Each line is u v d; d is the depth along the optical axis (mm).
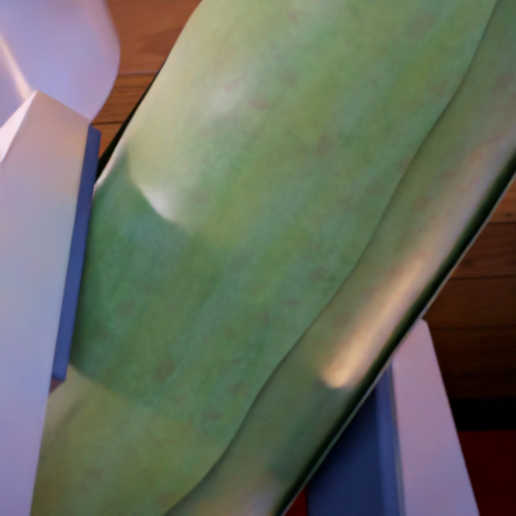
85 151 138
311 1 124
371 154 123
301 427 134
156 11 526
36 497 133
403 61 121
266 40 125
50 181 131
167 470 131
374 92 122
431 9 121
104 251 131
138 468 131
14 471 107
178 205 126
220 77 127
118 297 130
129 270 129
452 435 148
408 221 127
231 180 125
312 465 142
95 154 139
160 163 128
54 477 133
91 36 446
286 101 123
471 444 1998
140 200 129
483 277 1940
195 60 130
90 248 132
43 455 133
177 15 528
